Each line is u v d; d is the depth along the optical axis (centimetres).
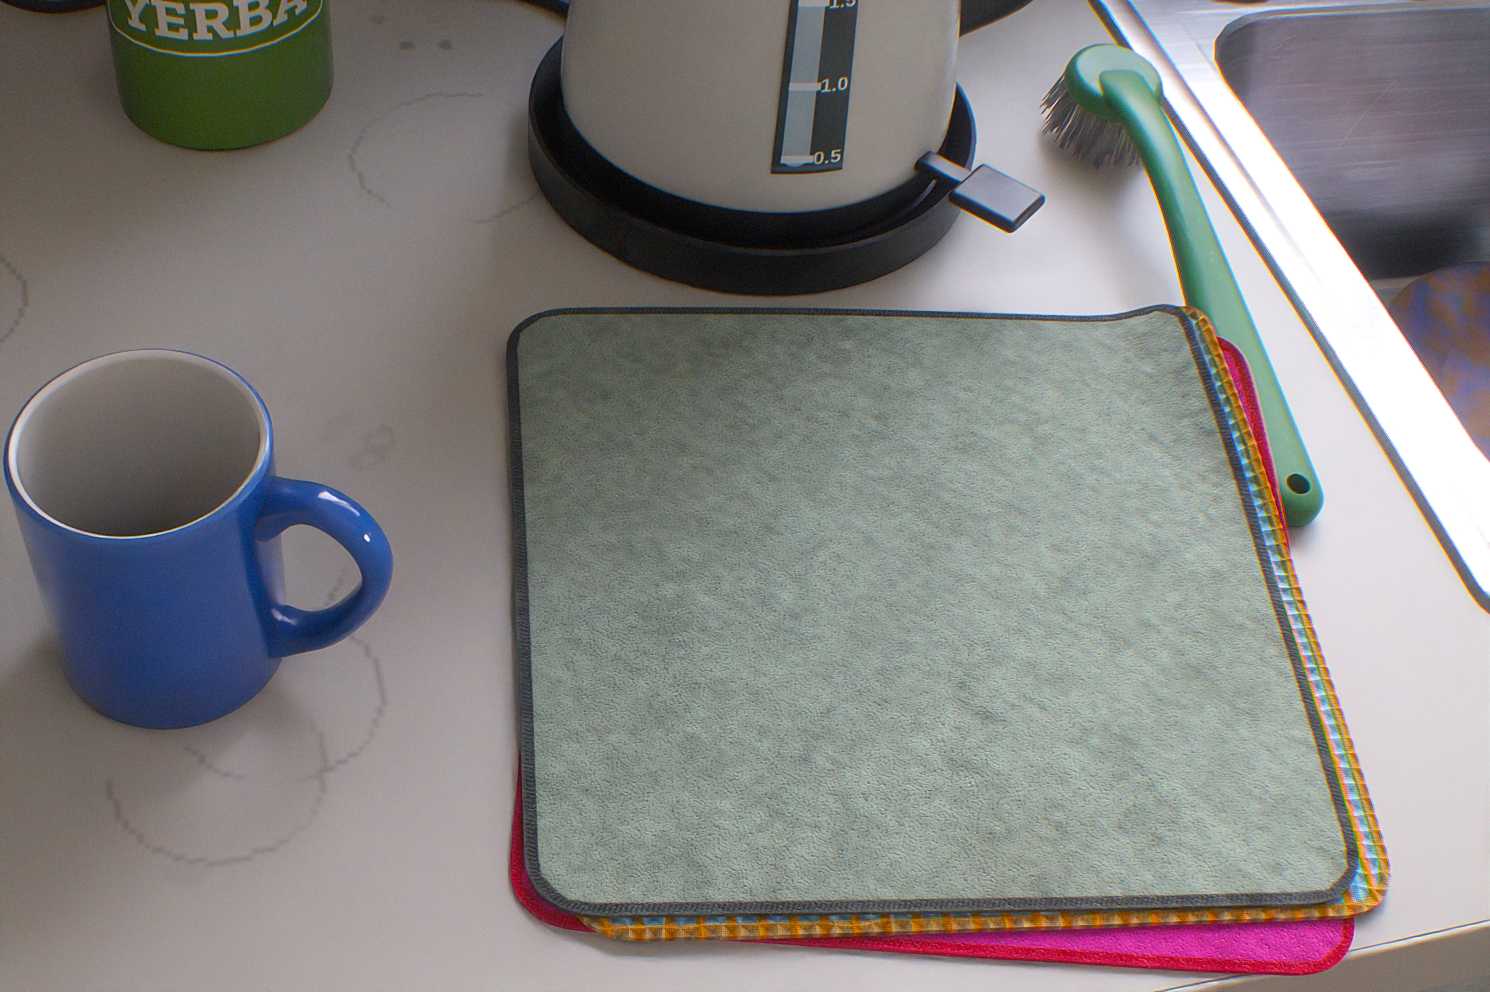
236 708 63.9
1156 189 74.8
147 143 81.9
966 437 70.2
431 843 61.3
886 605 65.7
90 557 56.7
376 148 81.3
